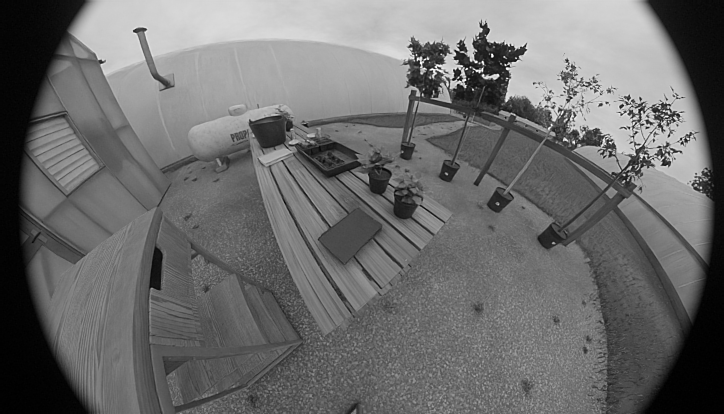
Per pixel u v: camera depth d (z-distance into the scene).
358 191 0.688
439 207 0.637
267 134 0.990
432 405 0.459
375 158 0.562
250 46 2.852
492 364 0.581
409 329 0.823
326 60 4.178
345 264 0.421
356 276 0.396
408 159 2.767
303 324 0.806
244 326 0.434
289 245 0.452
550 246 1.231
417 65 1.599
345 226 0.490
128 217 0.789
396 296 0.997
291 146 1.096
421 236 0.513
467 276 1.107
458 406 0.430
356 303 0.341
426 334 0.793
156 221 0.241
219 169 2.150
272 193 0.644
